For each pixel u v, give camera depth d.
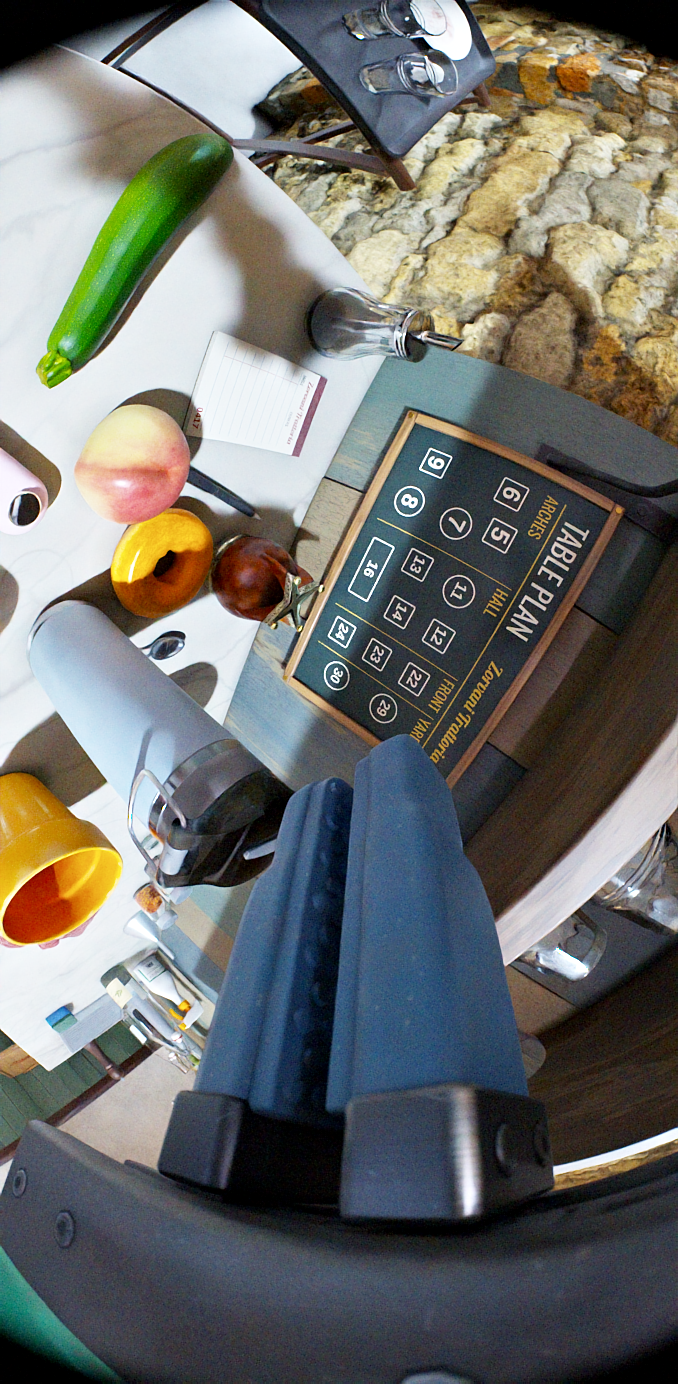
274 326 0.252
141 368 0.202
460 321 0.384
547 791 0.270
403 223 0.339
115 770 0.209
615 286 0.258
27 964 0.454
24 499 0.177
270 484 0.390
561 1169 0.195
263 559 0.361
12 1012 0.460
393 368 0.375
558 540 0.336
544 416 0.318
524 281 0.319
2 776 0.294
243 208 0.140
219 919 0.735
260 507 0.402
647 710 0.170
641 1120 0.175
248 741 0.586
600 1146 0.183
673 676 0.157
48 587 0.255
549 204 0.232
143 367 0.202
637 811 0.147
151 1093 1.218
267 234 0.172
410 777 0.057
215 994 0.856
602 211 0.202
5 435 0.158
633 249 0.218
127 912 0.678
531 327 0.334
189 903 0.782
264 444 0.338
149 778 0.187
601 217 0.208
